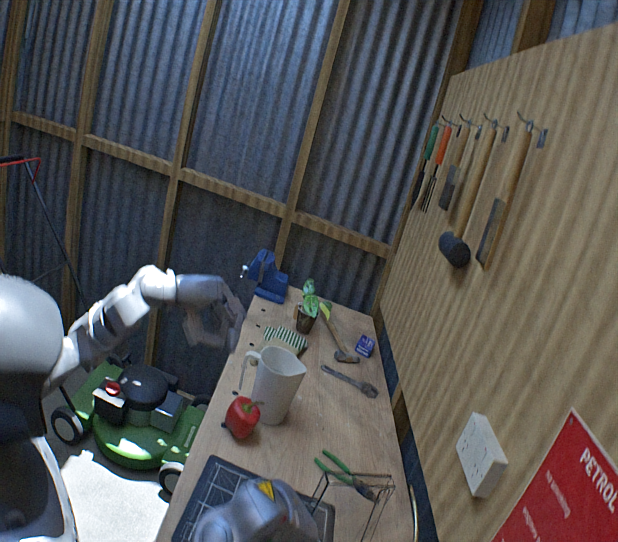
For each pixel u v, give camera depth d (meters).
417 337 1.127
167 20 1.616
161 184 1.837
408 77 1.627
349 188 1.776
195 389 2.138
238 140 1.763
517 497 0.496
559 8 0.803
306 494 0.773
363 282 1.899
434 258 1.156
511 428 0.568
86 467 1.507
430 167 1.426
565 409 0.456
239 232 1.872
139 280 0.539
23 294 0.289
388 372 1.559
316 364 1.241
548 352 0.529
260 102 1.704
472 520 0.587
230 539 0.327
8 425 0.311
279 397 0.897
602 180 0.479
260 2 1.583
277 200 1.818
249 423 0.823
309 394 1.090
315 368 1.219
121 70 1.693
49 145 1.815
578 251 0.510
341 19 1.501
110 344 0.563
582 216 0.515
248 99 1.710
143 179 1.839
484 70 1.062
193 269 1.940
